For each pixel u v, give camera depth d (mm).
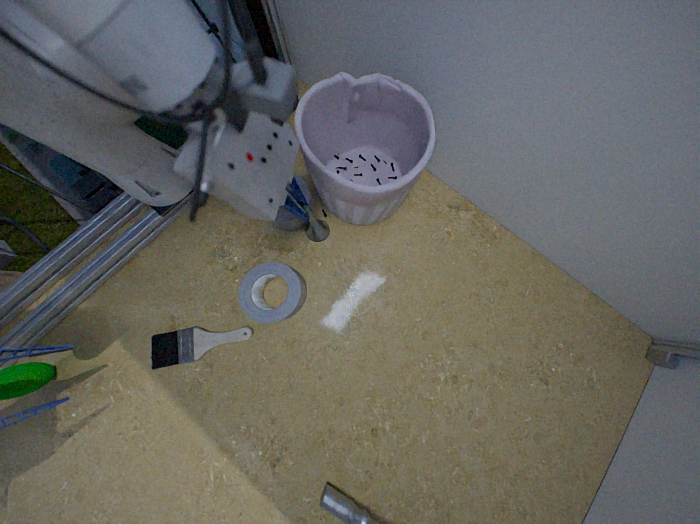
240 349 340
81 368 327
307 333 349
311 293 364
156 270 364
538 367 348
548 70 202
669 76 158
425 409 329
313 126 318
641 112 182
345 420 322
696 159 180
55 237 1245
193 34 103
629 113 187
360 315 358
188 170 140
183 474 301
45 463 298
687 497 245
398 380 337
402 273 376
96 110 224
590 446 323
